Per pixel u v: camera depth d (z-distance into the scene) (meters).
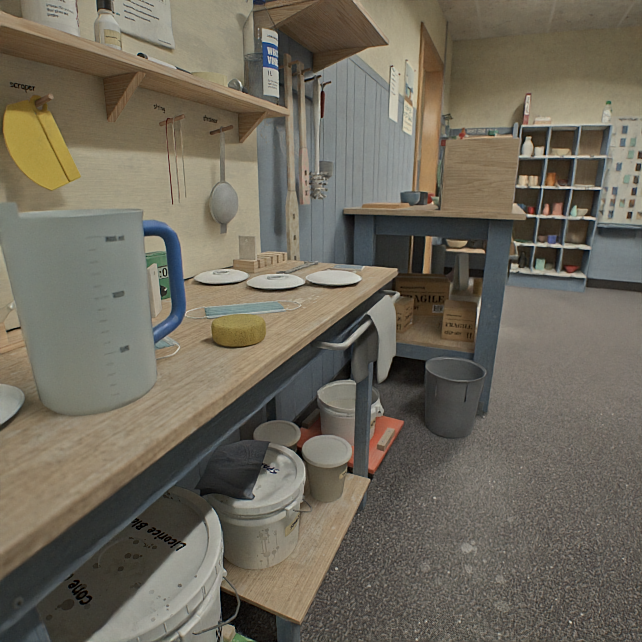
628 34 3.545
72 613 0.486
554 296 3.874
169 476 0.394
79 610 0.490
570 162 3.997
